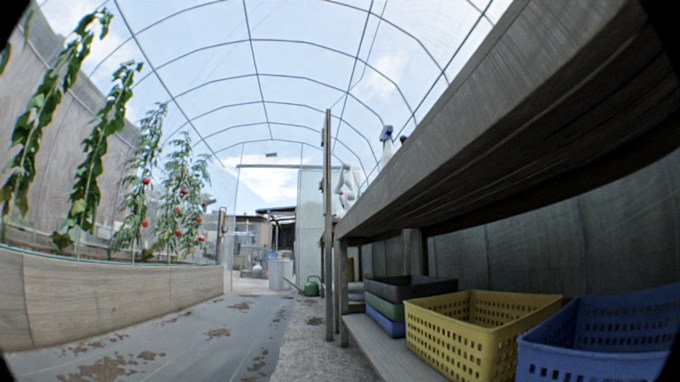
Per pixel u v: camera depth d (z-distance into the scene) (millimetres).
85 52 493
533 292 643
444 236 1398
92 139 776
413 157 338
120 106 1008
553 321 235
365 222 671
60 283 393
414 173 336
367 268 3311
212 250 10977
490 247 957
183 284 1631
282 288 3394
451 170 449
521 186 539
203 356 785
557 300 312
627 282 213
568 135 246
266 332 1295
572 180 396
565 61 73
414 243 1843
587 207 427
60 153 1320
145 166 1400
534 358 174
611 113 143
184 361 683
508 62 129
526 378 172
